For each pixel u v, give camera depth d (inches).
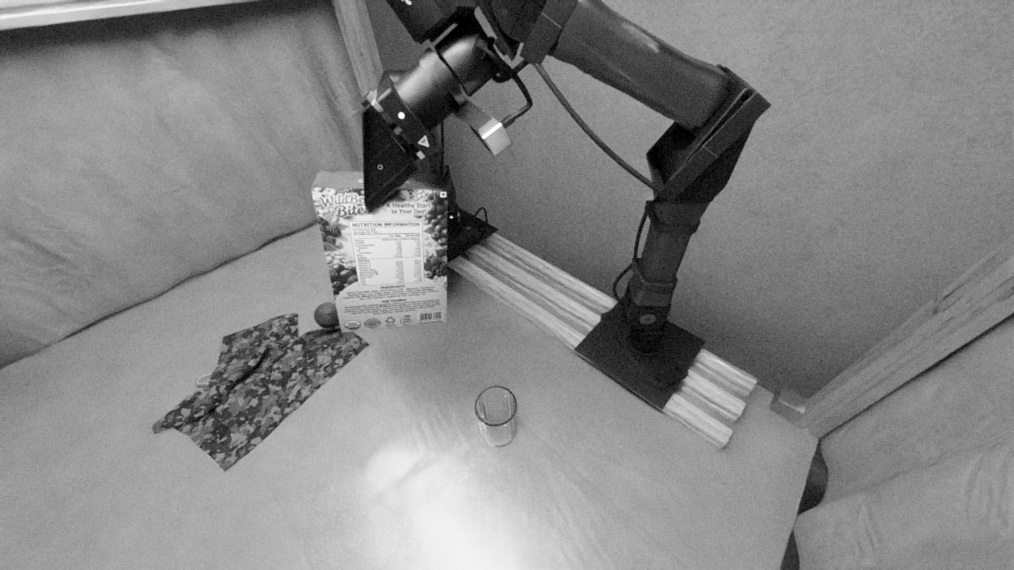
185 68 28.55
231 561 19.29
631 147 41.84
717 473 21.86
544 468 22.29
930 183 27.05
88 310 31.26
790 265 37.14
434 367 27.67
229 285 34.80
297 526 20.37
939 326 15.62
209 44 28.99
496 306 32.06
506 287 32.08
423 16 12.29
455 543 19.64
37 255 27.49
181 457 23.25
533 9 12.22
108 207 29.31
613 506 20.73
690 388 25.07
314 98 36.12
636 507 20.67
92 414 25.52
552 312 31.41
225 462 22.88
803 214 33.81
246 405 25.30
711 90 13.29
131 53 26.41
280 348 28.79
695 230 17.90
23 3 21.05
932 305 16.17
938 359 16.31
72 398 26.46
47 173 26.05
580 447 23.14
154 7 24.72
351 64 37.59
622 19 12.38
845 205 31.28
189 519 20.74
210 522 20.61
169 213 32.11
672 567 18.70
